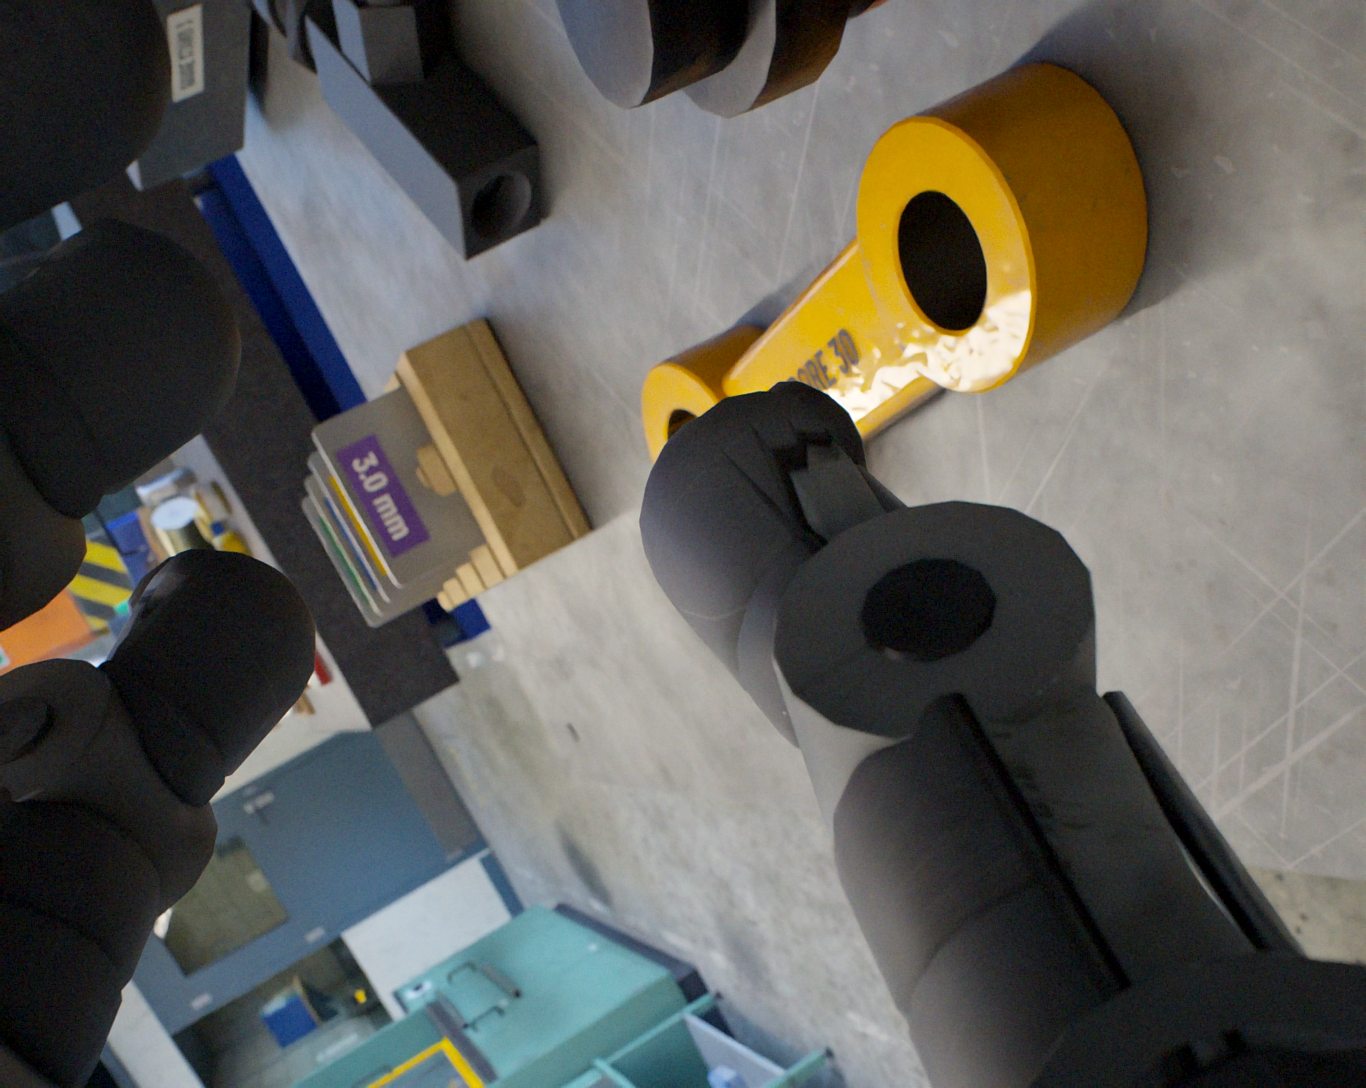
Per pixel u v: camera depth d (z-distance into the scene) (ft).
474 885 24.990
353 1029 29.391
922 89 0.671
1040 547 0.236
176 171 1.754
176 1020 23.408
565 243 1.138
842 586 0.245
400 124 1.086
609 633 1.629
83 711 0.298
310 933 24.043
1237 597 0.669
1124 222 0.585
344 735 23.900
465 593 1.738
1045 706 0.222
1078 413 0.699
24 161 0.221
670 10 0.492
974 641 0.228
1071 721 0.223
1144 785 0.222
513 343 1.379
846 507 0.273
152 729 0.308
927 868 0.211
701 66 0.522
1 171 0.218
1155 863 0.207
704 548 0.277
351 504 1.443
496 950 19.545
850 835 0.231
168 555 11.716
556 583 1.713
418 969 24.787
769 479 0.271
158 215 4.353
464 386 1.405
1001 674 0.223
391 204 1.481
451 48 1.128
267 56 1.586
